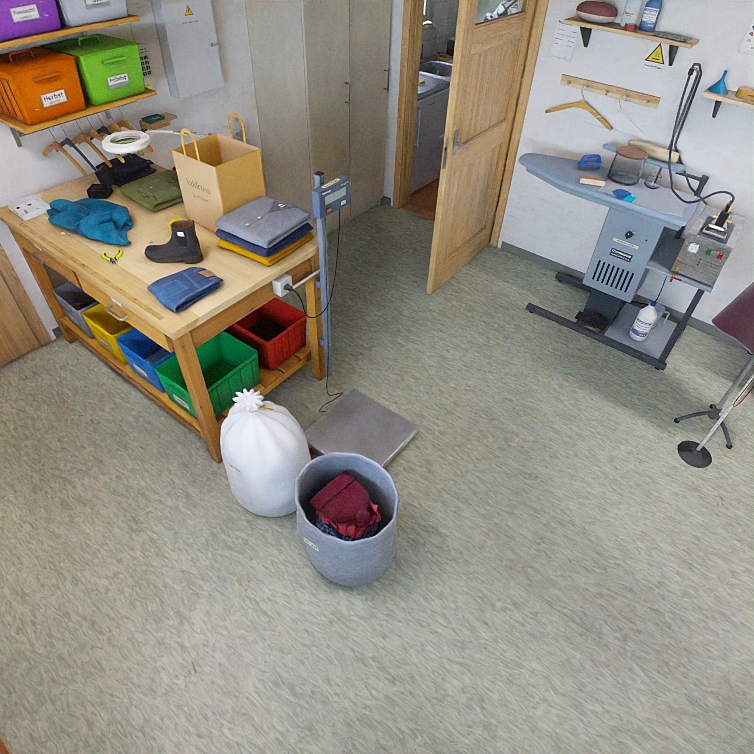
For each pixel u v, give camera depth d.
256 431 2.063
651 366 3.171
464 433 2.752
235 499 2.426
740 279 3.113
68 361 3.048
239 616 2.046
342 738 1.758
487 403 2.910
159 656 1.925
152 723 1.764
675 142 2.888
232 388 2.502
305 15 2.949
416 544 2.294
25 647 1.918
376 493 2.225
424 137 4.389
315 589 2.136
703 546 2.313
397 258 3.945
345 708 1.826
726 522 2.403
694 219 3.092
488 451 2.672
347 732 1.772
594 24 2.684
